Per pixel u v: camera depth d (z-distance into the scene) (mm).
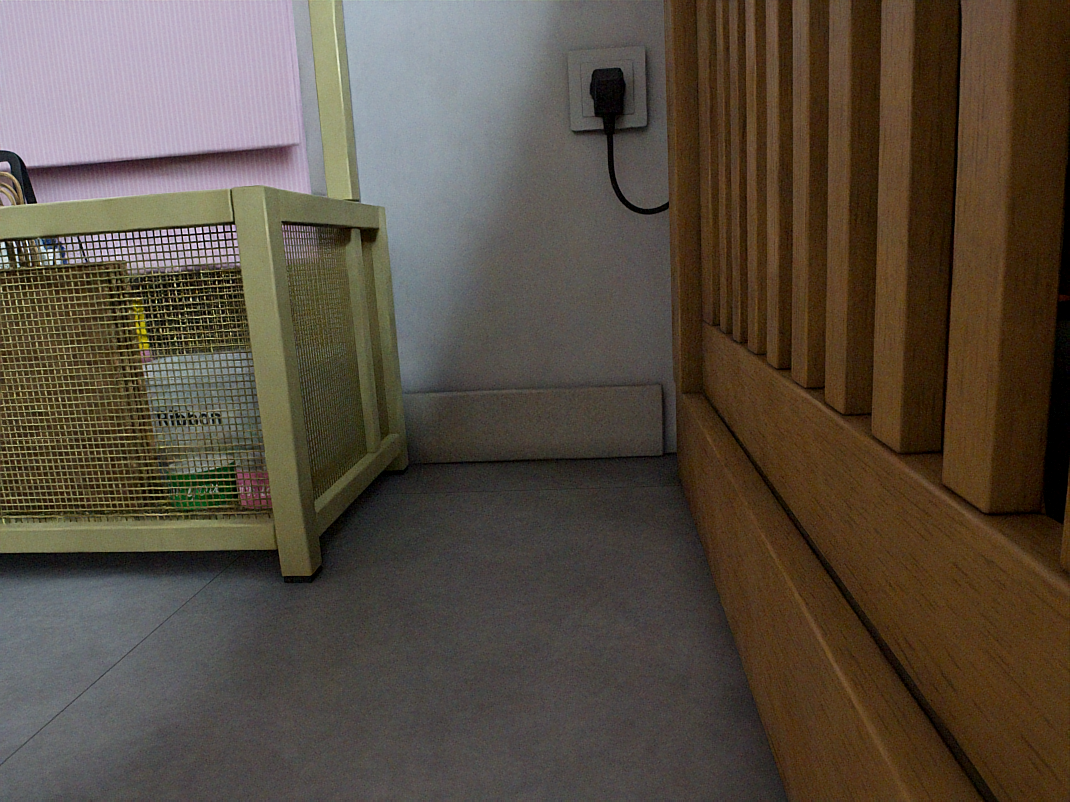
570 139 812
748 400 479
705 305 663
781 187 390
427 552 624
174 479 598
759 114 437
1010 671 169
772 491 426
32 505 612
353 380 721
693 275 685
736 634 446
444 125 819
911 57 218
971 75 182
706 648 452
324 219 629
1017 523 180
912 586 226
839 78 282
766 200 446
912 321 233
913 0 214
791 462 372
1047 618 154
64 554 658
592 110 795
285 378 542
